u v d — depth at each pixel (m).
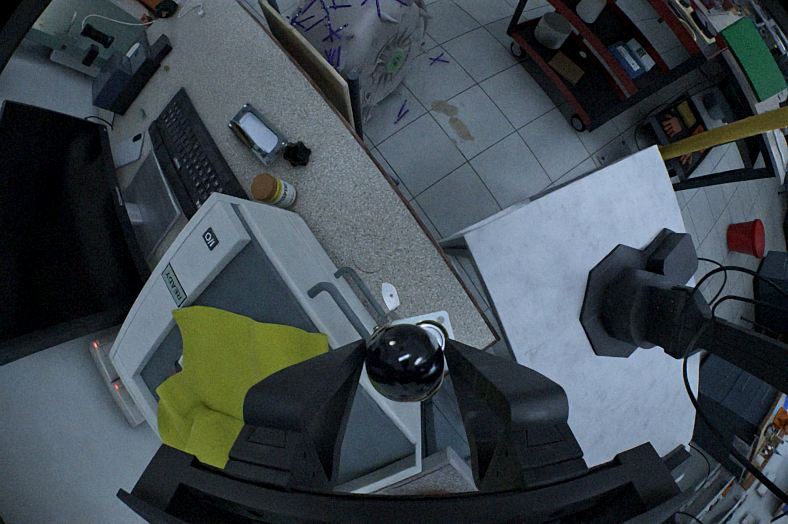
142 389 0.273
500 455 0.069
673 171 0.931
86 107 0.359
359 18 0.566
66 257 0.200
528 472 0.053
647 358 0.401
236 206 0.246
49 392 0.158
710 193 0.979
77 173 0.240
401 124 1.091
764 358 0.094
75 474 0.135
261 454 0.057
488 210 1.125
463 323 0.440
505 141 1.073
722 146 0.895
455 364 0.120
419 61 1.034
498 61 1.006
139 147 0.418
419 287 0.435
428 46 1.017
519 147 1.072
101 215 0.289
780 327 0.705
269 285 0.247
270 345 0.249
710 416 0.873
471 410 0.104
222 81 0.397
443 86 1.050
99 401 0.249
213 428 0.239
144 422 0.316
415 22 0.691
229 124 0.397
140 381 0.276
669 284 0.300
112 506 0.161
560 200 0.375
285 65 0.389
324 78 0.402
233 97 0.402
